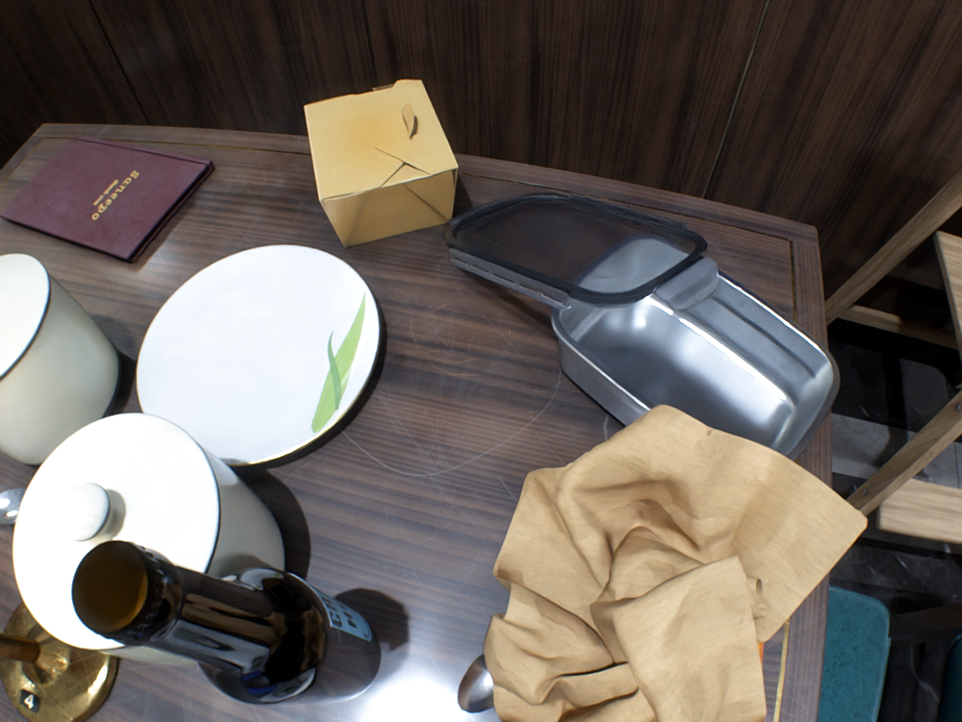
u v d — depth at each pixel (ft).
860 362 4.219
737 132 3.060
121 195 1.643
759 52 2.608
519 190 1.650
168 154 1.733
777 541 0.937
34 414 1.053
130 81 3.705
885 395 4.070
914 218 2.841
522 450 1.258
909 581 3.361
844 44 2.409
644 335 1.396
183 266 1.533
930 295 3.591
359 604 1.097
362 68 3.311
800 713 0.968
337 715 0.989
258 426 1.253
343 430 1.283
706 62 2.752
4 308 1.002
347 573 1.127
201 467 0.853
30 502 0.812
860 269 3.403
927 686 3.005
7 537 1.138
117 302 1.476
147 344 1.343
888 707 2.968
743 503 1.027
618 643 0.907
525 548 1.144
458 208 1.615
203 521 0.808
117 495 0.806
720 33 2.588
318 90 3.523
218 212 1.635
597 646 0.951
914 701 2.967
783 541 0.930
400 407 1.311
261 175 1.711
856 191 3.121
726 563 0.766
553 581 1.099
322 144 1.455
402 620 1.082
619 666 0.834
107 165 1.727
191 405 1.279
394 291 1.471
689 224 1.586
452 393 1.327
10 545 1.128
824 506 0.915
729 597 0.769
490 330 1.410
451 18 2.900
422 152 1.425
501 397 1.321
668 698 0.712
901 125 2.657
